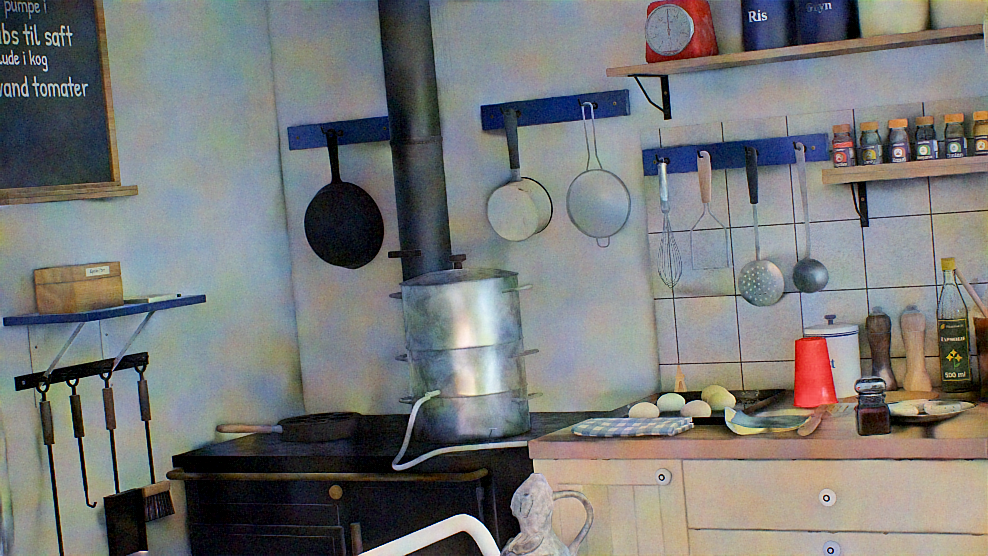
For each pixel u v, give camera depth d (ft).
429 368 12.667
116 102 13.261
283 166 15.015
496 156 14.032
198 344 13.953
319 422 13.559
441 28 14.163
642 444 11.250
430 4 14.191
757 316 13.084
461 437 12.613
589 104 13.379
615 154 13.539
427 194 13.729
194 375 13.892
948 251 12.367
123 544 12.901
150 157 13.565
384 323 14.676
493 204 13.717
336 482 12.647
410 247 13.777
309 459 12.660
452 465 12.095
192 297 12.728
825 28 12.143
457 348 12.567
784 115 12.872
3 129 12.212
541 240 13.909
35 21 12.532
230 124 14.443
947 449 10.320
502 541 12.094
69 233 12.758
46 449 12.452
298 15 14.803
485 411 12.612
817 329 12.382
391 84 13.734
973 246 12.282
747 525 10.998
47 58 12.618
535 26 13.764
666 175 13.144
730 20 13.002
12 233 12.270
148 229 13.505
